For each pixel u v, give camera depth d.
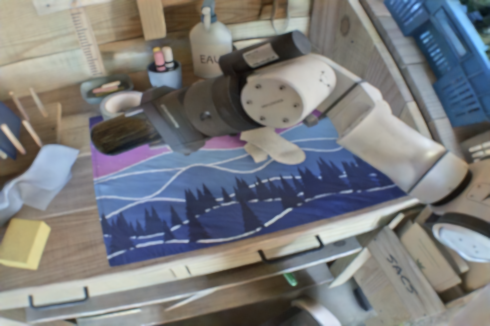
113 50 0.858
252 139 0.723
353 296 1.280
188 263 0.564
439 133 0.643
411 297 0.683
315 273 1.223
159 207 0.620
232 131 0.431
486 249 0.303
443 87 0.633
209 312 1.124
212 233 0.584
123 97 0.789
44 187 0.636
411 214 0.681
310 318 1.034
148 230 0.586
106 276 0.524
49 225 0.586
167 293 0.834
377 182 0.662
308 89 0.336
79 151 0.719
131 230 0.585
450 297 0.620
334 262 1.171
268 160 0.701
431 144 0.359
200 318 1.219
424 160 0.348
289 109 0.340
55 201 0.625
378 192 0.644
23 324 0.737
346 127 0.413
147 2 0.711
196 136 0.468
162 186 0.654
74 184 0.655
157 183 0.659
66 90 0.879
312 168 0.686
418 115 0.674
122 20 0.793
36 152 0.695
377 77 0.739
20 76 0.824
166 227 0.590
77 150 0.661
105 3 0.739
